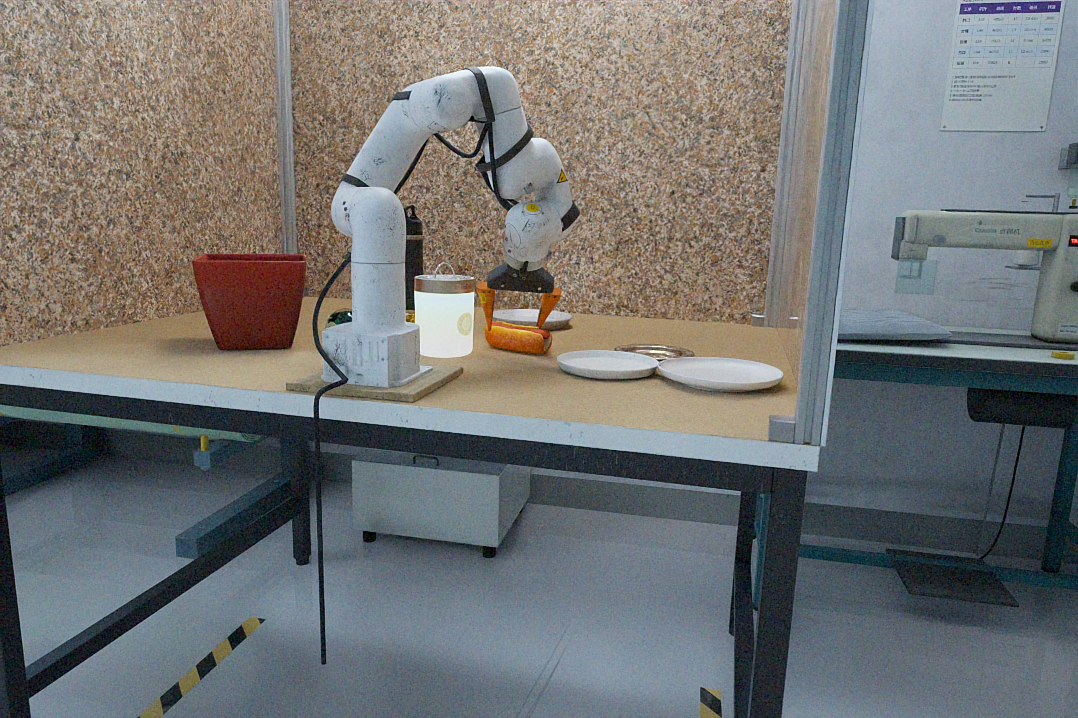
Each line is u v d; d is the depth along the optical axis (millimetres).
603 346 1519
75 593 2119
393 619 2033
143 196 1635
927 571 2194
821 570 2390
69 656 1478
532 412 1007
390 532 2446
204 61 1786
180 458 3176
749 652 1545
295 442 2241
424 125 1143
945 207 2372
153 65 1633
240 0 1894
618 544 2534
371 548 2451
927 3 2278
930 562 2245
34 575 2213
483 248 2030
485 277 2044
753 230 1844
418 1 1952
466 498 2362
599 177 1916
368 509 2446
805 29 1664
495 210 2002
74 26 1435
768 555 945
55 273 1437
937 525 2556
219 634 1939
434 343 1343
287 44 2055
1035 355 1909
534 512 2782
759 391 1167
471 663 1847
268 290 1334
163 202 1693
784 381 1244
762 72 1773
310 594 2151
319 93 2069
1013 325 2393
